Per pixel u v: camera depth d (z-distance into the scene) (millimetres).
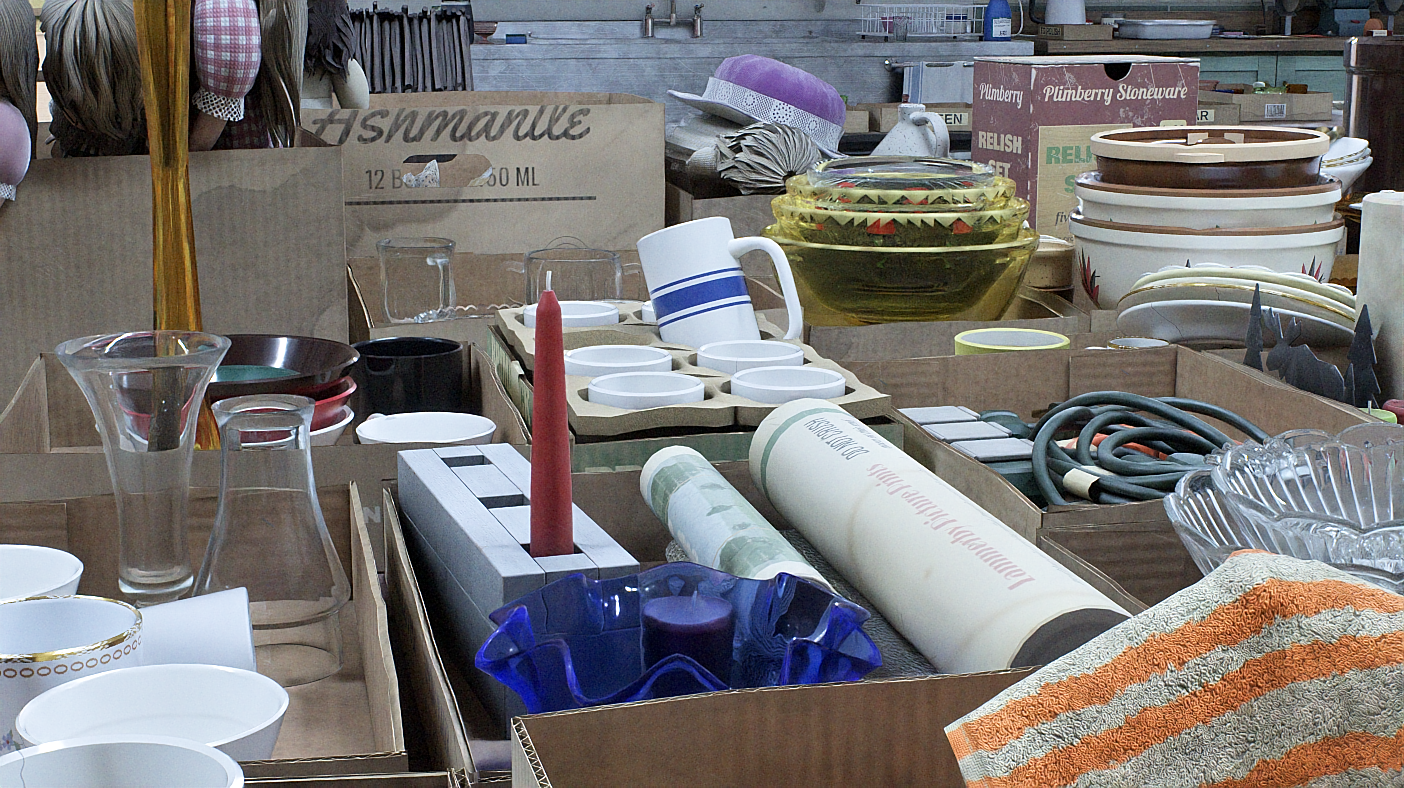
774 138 2052
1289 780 584
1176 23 7347
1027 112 2170
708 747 710
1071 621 779
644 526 1171
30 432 1328
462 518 977
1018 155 2193
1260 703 586
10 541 1058
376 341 1458
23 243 1457
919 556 891
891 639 994
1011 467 1260
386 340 1463
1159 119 2226
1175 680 586
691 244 1414
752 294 1783
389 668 807
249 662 893
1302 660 584
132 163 1472
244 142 1520
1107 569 1064
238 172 1501
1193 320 1573
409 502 1089
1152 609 596
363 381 1404
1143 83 2210
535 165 2026
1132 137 1912
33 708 769
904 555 905
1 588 979
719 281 1416
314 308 1539
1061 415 1234
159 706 809
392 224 2006
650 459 1152
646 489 1137
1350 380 1339
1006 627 792
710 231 1420
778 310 1627
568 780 701
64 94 1443
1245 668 586
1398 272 1458
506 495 1022
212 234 1503
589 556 914
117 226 1477
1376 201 1465
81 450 1430
